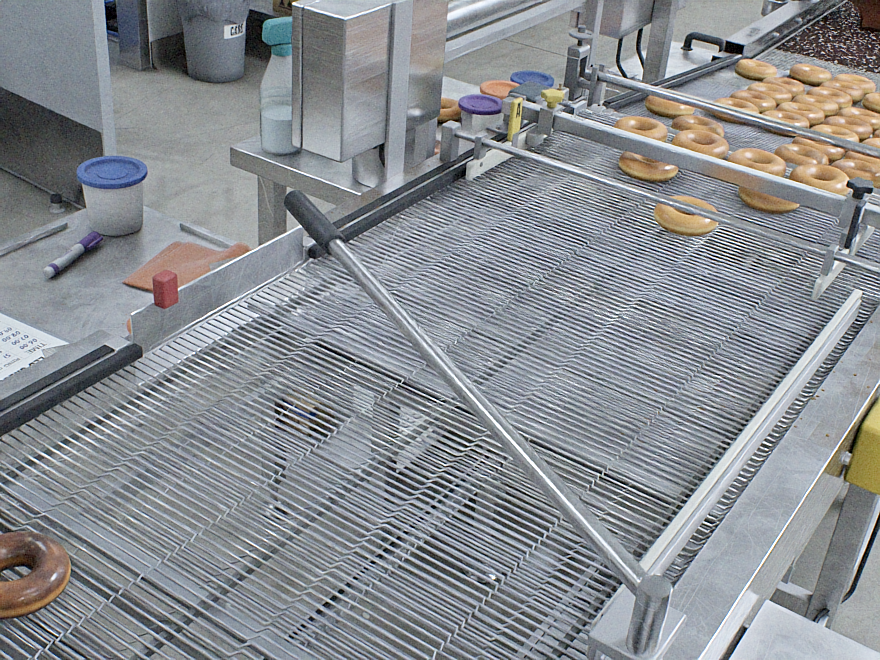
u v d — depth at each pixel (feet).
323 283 4.607
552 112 5.769
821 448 3.802
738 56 8.560
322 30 4.814
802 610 6.547
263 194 7.030
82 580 3.460
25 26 11.616
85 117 11.560
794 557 3.865
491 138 5.873
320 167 6.683
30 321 5.189
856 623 7.846
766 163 5.842
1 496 3.396
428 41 5.299
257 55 16.909
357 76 4.930
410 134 6.315
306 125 5.085
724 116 6.899
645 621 2.625
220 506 3.433
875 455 4.071
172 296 4.073
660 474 4.067
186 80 15.828
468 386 3.261
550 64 17.476
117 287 5.495
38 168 12.479
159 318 4.129
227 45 15.567
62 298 5.376
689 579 3.229
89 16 10.885
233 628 3.024
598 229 5.199
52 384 3.812
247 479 3.543
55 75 11.611
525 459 3.007
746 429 3.686
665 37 8.091
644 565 3.113
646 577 2.632
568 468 3.699
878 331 4.486
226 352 4.134
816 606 6.450
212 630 3.011
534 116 5.861
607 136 5.666
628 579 2.663
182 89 15.527
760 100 7.119
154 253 5.805
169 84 15.653
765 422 3.737
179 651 2.943
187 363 4.060
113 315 5.280
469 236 5.556
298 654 3.016
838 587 6.314
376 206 5.108
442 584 3.535
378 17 4.908
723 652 3.265
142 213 5.992
